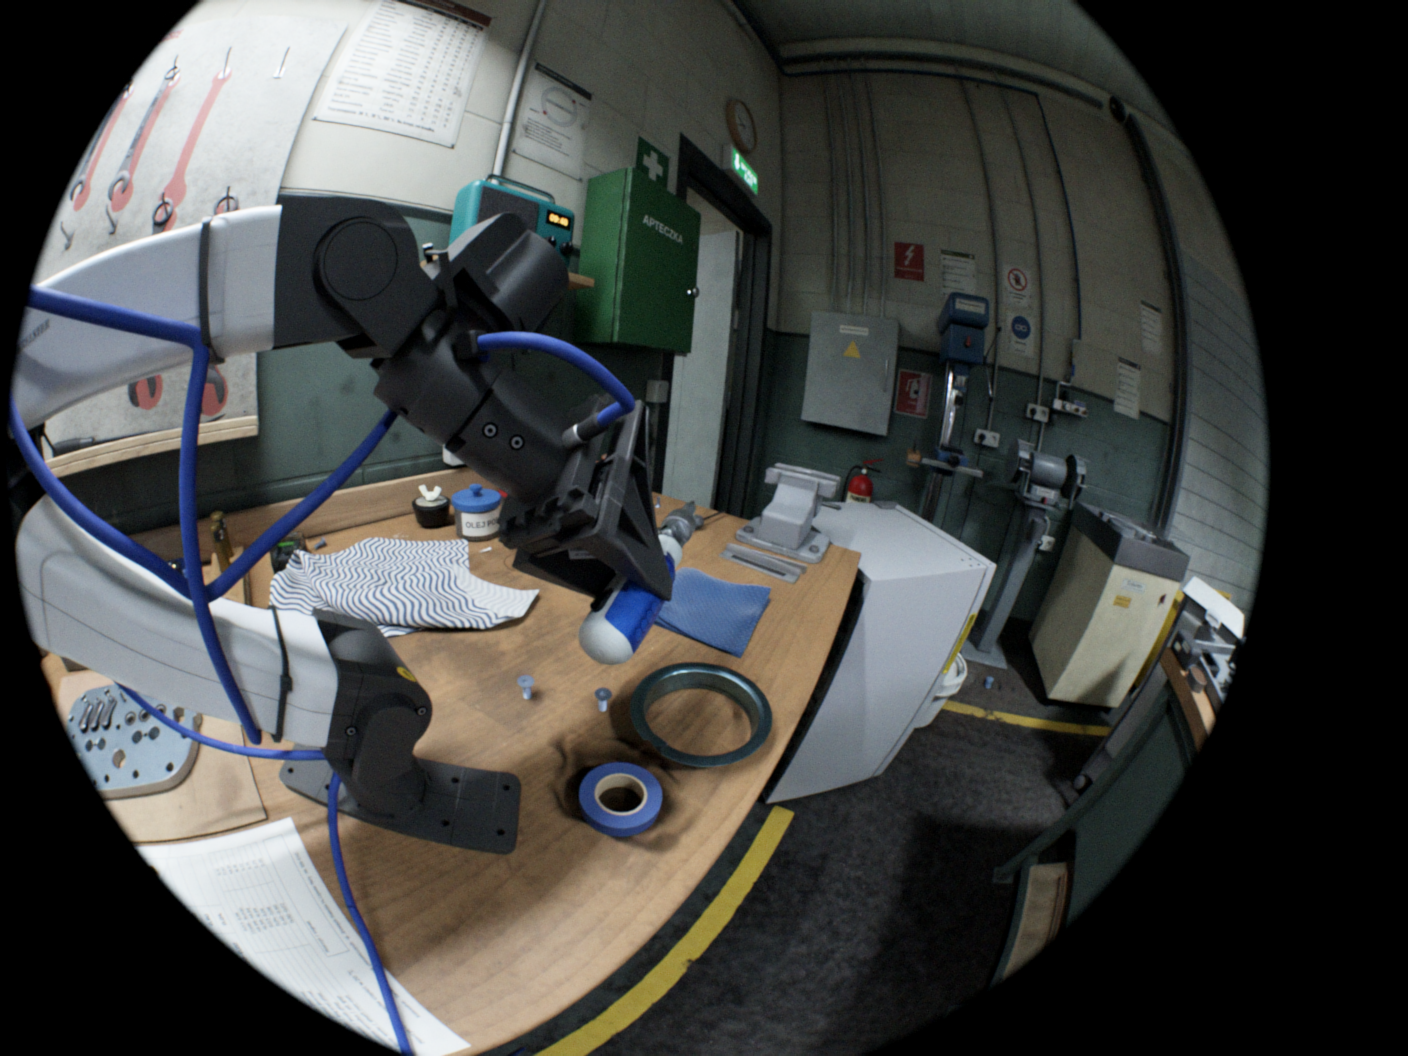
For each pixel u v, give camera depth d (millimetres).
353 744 135
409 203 553
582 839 185
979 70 869
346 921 60
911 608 687
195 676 71
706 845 183
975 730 943
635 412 240
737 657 401
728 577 582
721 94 1274
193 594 62
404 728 155
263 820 96
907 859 527
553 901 132
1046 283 1153
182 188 175
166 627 63
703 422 2312
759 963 325
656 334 1019
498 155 645
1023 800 504
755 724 288
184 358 70
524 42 564
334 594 361
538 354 907
